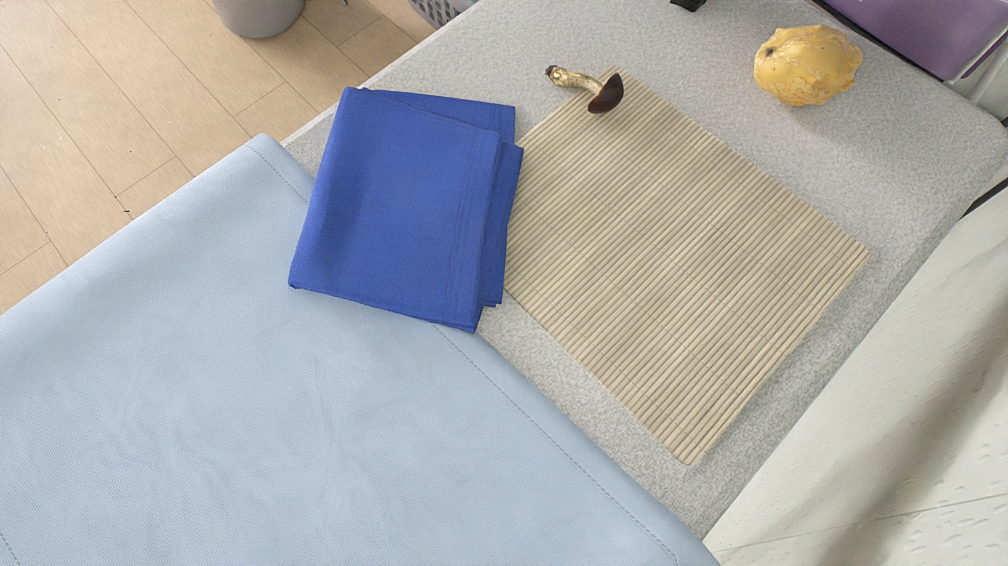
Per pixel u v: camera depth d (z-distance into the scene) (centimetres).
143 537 42.2
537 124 57.1
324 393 46.3
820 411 81.2
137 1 186.1
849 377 82.3
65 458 44.7
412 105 57.7
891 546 42.7
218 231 52.6
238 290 50.3
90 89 171.2
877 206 52.4
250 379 47.0
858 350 89.0
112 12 184.3
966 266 77.6
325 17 181.1
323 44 176.3
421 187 53.3
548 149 55.4
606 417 45.2
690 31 61.8
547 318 48.3
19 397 46.7
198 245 52.0
